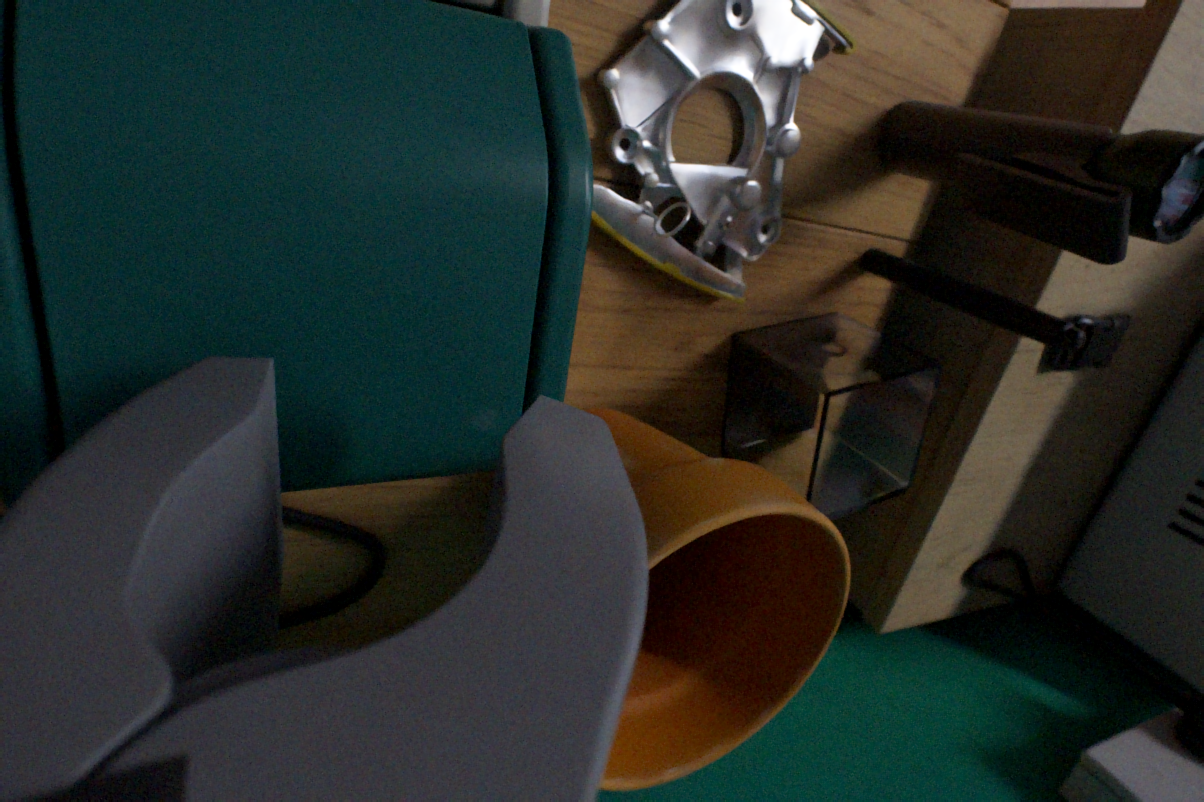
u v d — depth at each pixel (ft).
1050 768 1.397
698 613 1.137
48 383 0.469
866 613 1.598
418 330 0.561
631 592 0.330
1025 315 1.036
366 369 0.554
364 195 0.501
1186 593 1.609
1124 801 1.243
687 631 1.128
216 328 0.491
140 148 0.432
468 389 0.603
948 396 1.452
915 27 1.126
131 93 0.429
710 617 1.126
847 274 1.301
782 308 1.263
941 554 1.535
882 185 1.244
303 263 0.500
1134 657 1.848
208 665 0.406
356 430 0.572
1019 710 1.538
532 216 0.565
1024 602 1.669
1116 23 1.193
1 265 0.423
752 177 1.093
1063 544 1.822
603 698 0.281
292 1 0.497
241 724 0.241
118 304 0.458
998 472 1.491
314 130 0.479
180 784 0.222
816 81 1.085
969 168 1.013
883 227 1.291
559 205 0.576
